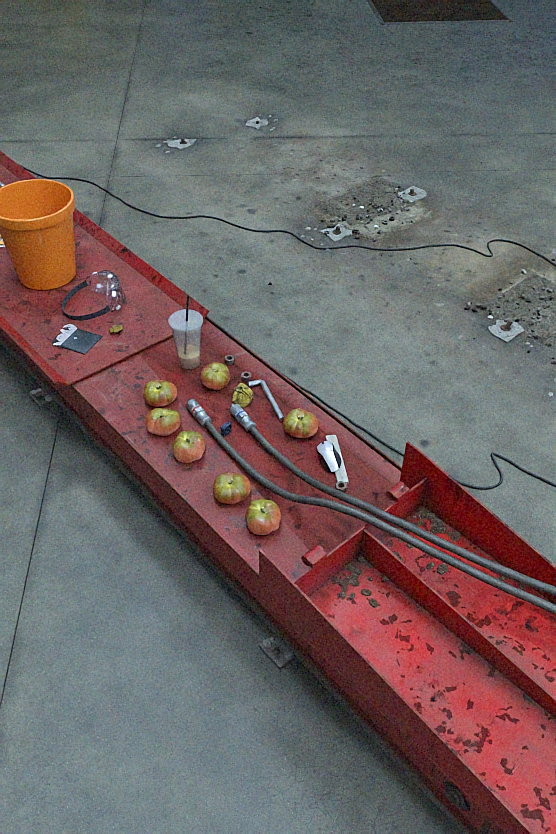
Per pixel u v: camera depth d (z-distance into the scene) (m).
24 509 2.228
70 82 4.490
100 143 3.926
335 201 3.521
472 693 1.563
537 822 1.390
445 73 4.658
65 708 1.807
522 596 1.628
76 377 2.227
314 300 2.978
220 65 4.707
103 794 1.671
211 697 1.830
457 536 1.840
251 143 3.947
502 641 1.648
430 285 3.060
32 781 1.688
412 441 2.443
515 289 3.039
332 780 1.697
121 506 2.241
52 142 3.928
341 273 3.113
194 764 1.718
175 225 3.363
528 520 2.222
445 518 1.864
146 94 4.378
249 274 3.100
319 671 1.827
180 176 3.684
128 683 1.853
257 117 4.158
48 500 2.253
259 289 3.026
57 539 2.154
